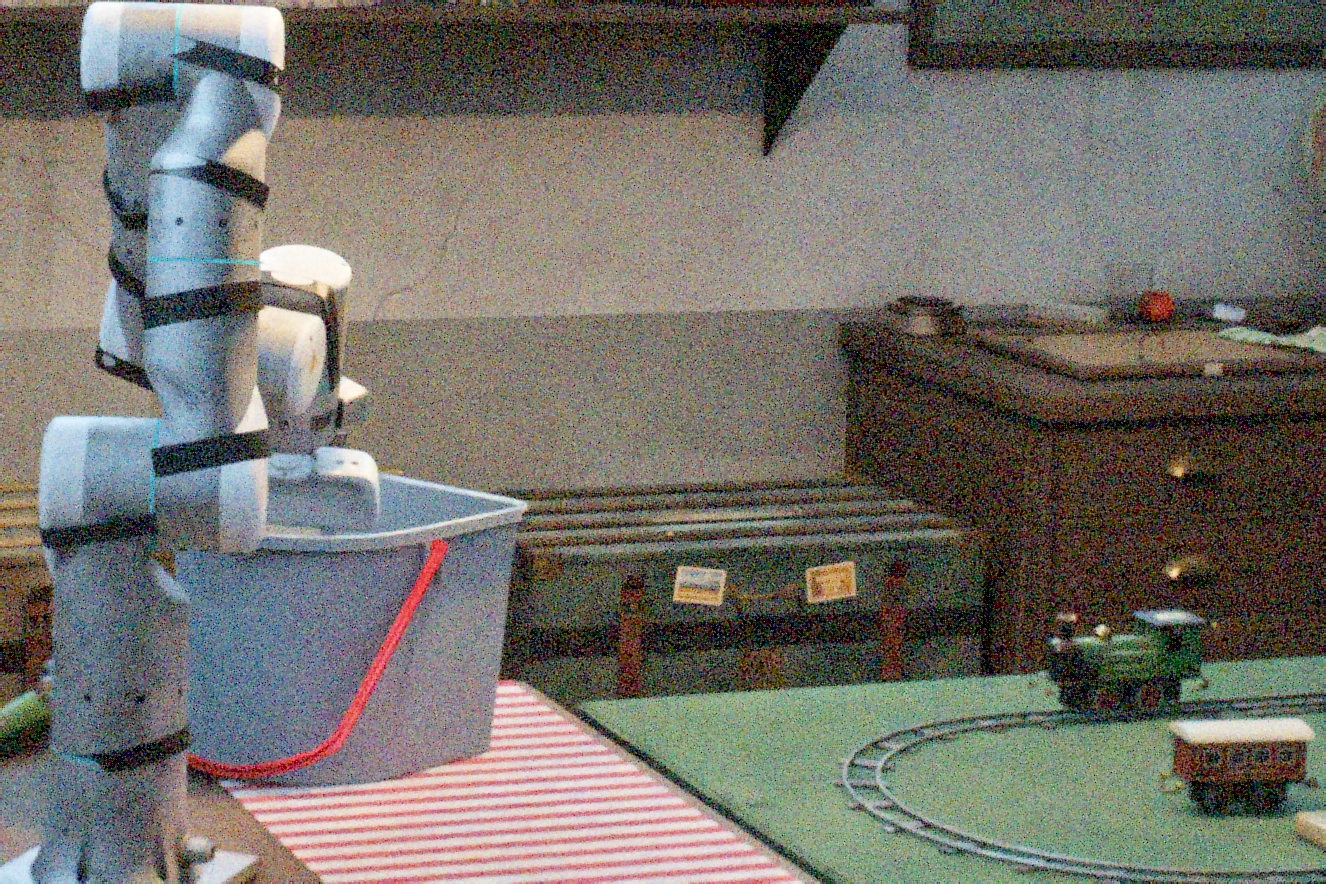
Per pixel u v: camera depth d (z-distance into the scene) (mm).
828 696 4522
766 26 6357
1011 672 5910
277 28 3621
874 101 6438
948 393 6100
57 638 3589
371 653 3993
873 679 5813
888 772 4201
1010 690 4577
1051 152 6560
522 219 6245
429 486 4234
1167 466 5877
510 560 4136
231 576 3975
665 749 4267
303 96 6098
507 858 3769
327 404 3989
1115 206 6613
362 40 6122
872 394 6347
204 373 3560
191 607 4033
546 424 6296
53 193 5976
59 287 5995
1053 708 4499
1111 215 6612
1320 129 6492
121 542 3555
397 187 6167
